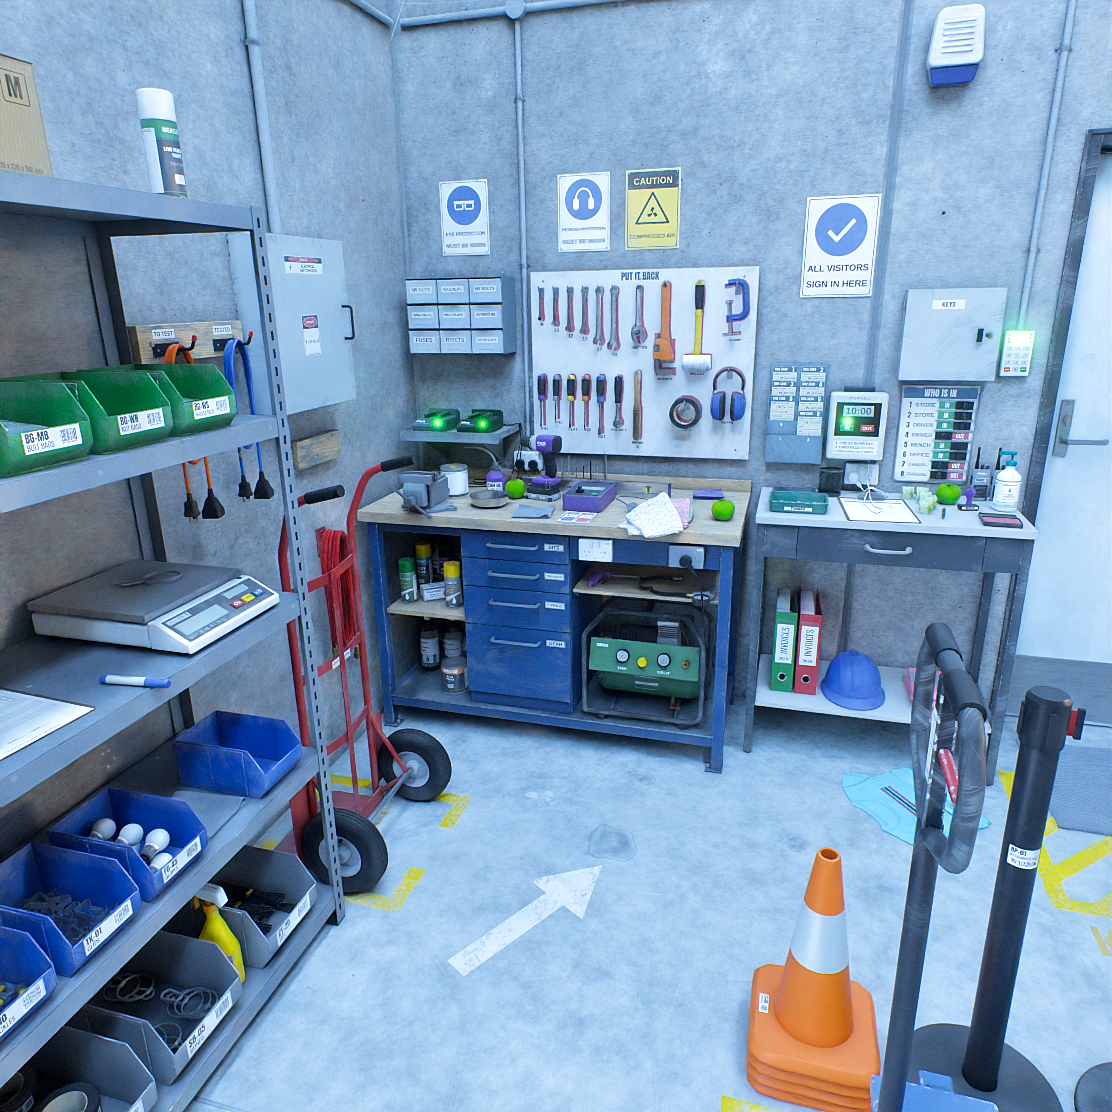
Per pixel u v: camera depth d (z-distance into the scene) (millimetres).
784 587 3220
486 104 2996
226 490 2307
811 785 2800
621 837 2549
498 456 3329
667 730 2896
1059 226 2613
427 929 2194
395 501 3079
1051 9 2459
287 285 2327
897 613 3125
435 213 3170
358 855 2268
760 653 3331
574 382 3147
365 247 2944
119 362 1905
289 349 2357
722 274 2906
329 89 2660
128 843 1631
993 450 2860
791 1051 1702
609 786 2813
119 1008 1826
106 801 1720
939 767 1009
